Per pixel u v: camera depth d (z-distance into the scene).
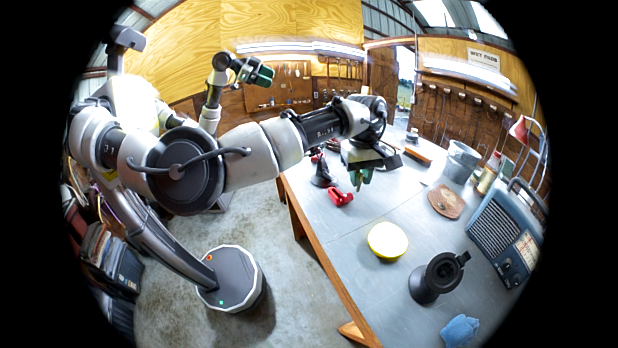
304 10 1.315
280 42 1.590
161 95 1.241
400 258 0.206
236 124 2.081
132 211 0.247
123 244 0.519
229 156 0.129
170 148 0.098
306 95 2.228
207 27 0.994
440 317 0.084
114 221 0.747
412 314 0.113
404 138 0.750
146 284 0.559
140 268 0.634
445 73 0.925
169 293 0.616
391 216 0.293
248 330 0.564
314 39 1.707
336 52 1.949
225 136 0.132
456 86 0.870
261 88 1.903
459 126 1.044
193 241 1.163
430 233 0.233
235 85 0.416
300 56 1.830
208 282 0.579
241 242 1.221
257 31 1.358
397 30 1.887
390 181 0.403
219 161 0.124
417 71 1.217
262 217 1.493
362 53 1.998
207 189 0.120
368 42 1.783
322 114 0.194
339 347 0.466
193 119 1.721
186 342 0.297
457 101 0.948
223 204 1.519
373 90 2.442
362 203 0.337
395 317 0.120
